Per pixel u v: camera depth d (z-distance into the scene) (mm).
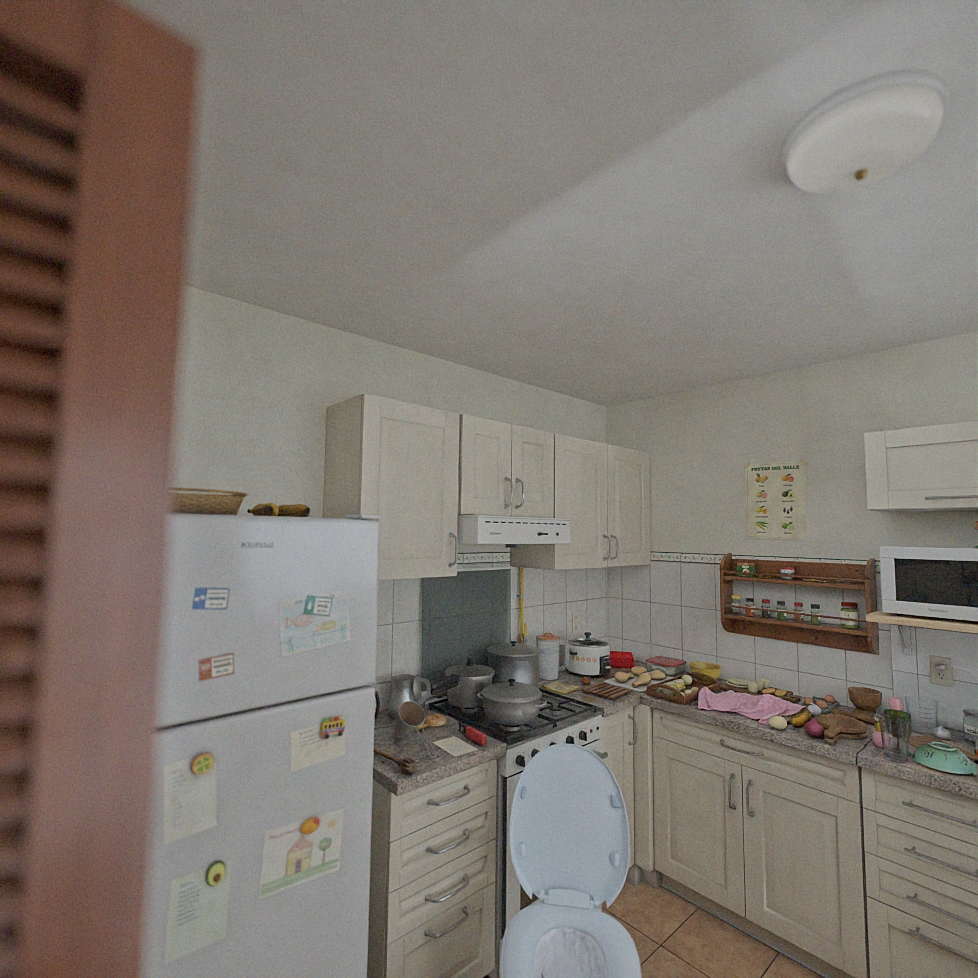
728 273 1719
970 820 1681
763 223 1442
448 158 1207
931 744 1804
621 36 906
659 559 3175
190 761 1177
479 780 1888
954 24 877
